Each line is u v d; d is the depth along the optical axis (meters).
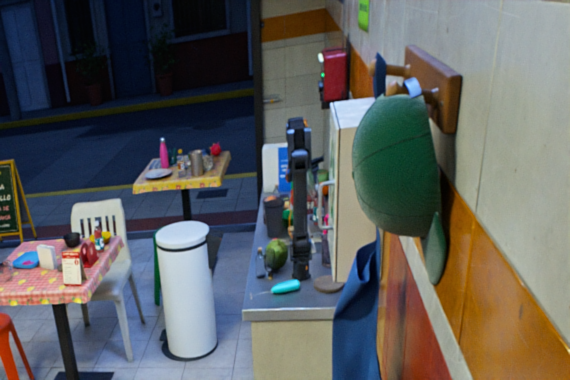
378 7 1.482
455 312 0.761
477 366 0.670
